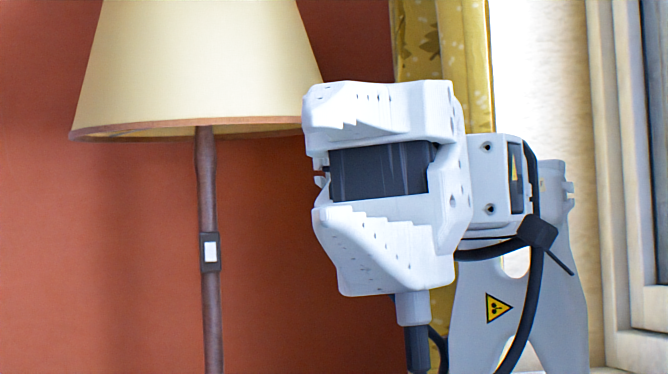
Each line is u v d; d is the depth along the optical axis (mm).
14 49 2736
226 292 2704
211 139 2484
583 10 2342
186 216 2714
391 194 519
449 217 511
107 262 2708
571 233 2315
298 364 2695
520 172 567
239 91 2316
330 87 475
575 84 2333
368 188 522
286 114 2331
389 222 492
